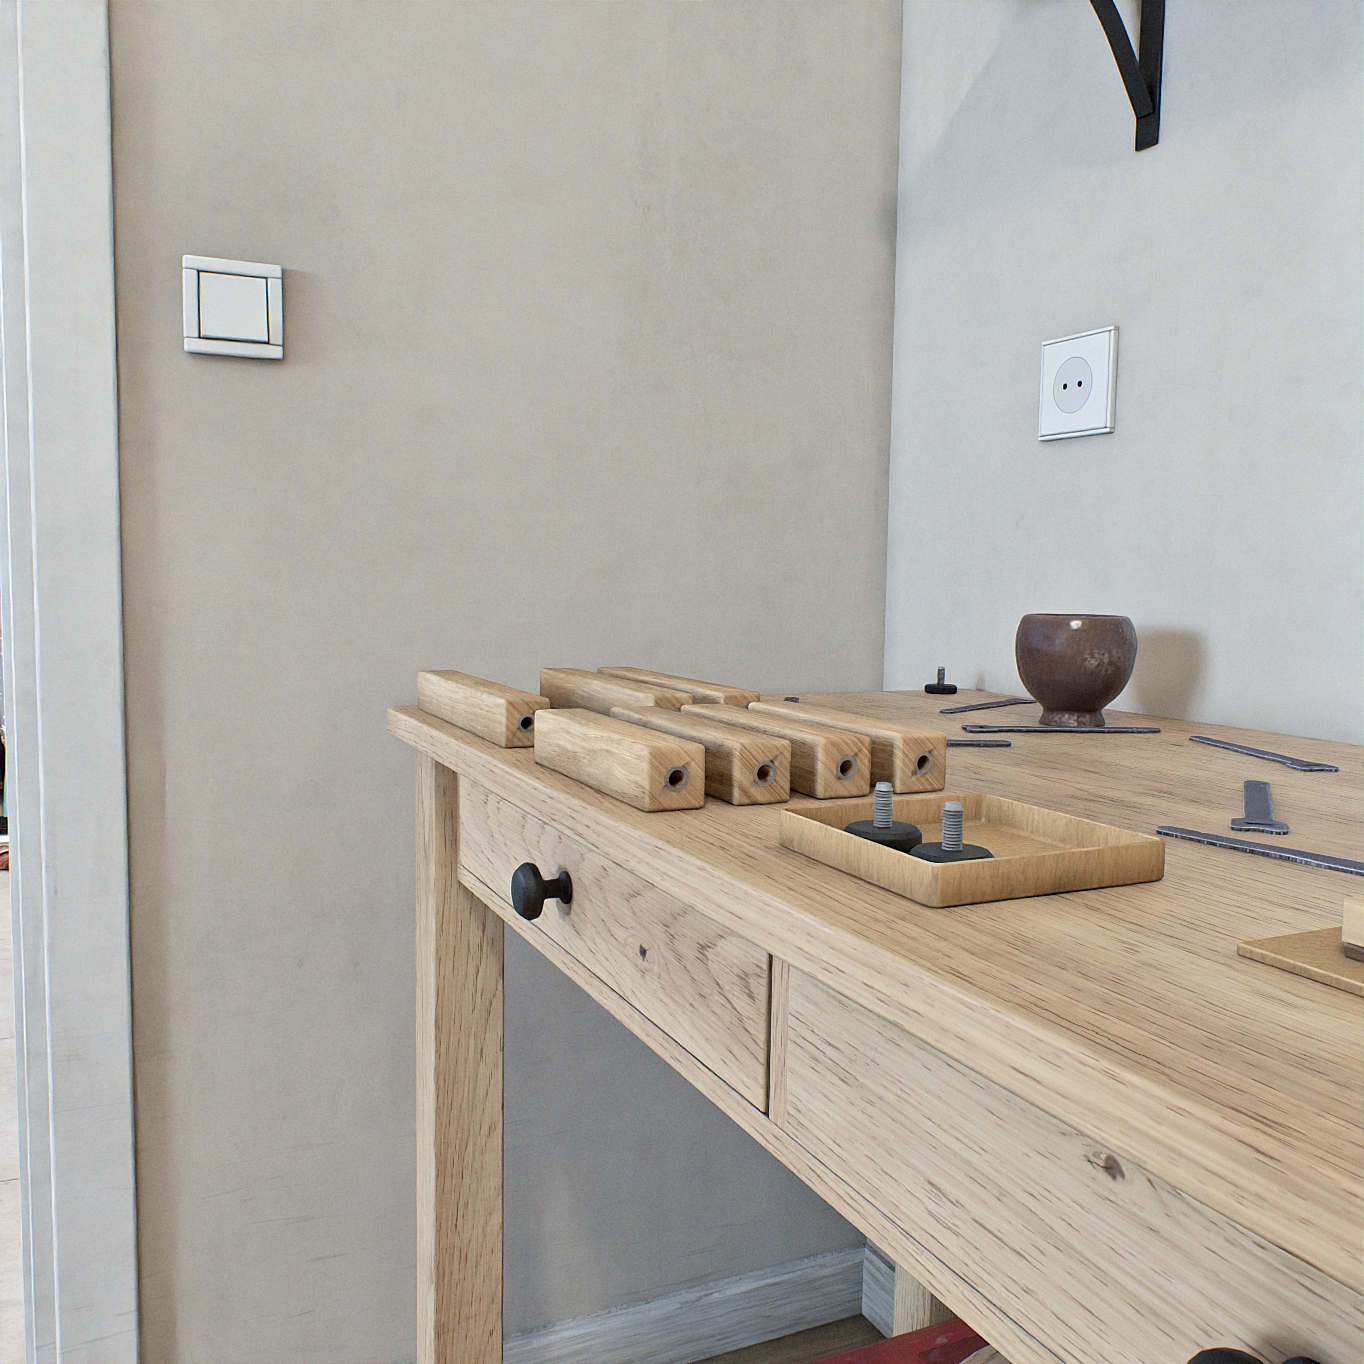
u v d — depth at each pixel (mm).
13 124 1015
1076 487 1142
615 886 680
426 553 1192
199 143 1077
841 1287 1464
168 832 1114
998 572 1244
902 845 497
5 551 1110
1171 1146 279
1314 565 921
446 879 989
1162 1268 332
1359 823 596
